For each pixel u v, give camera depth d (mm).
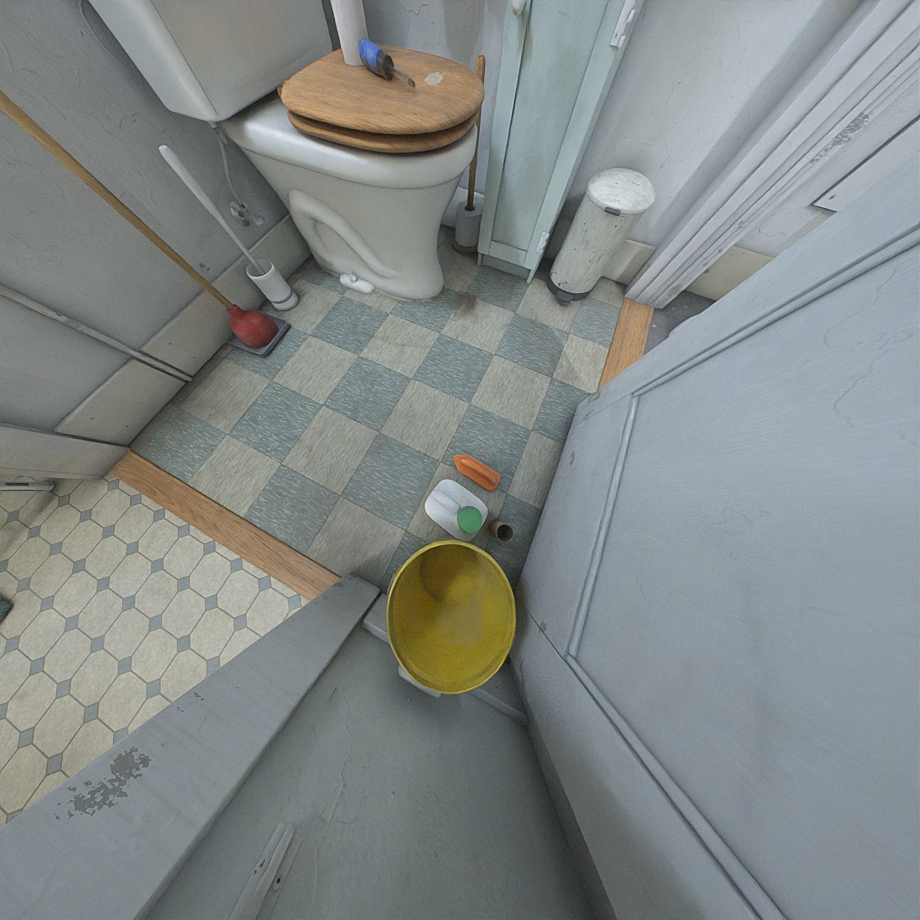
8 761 433
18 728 448
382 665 347
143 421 644
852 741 112
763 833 123
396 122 374
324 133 411
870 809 101
